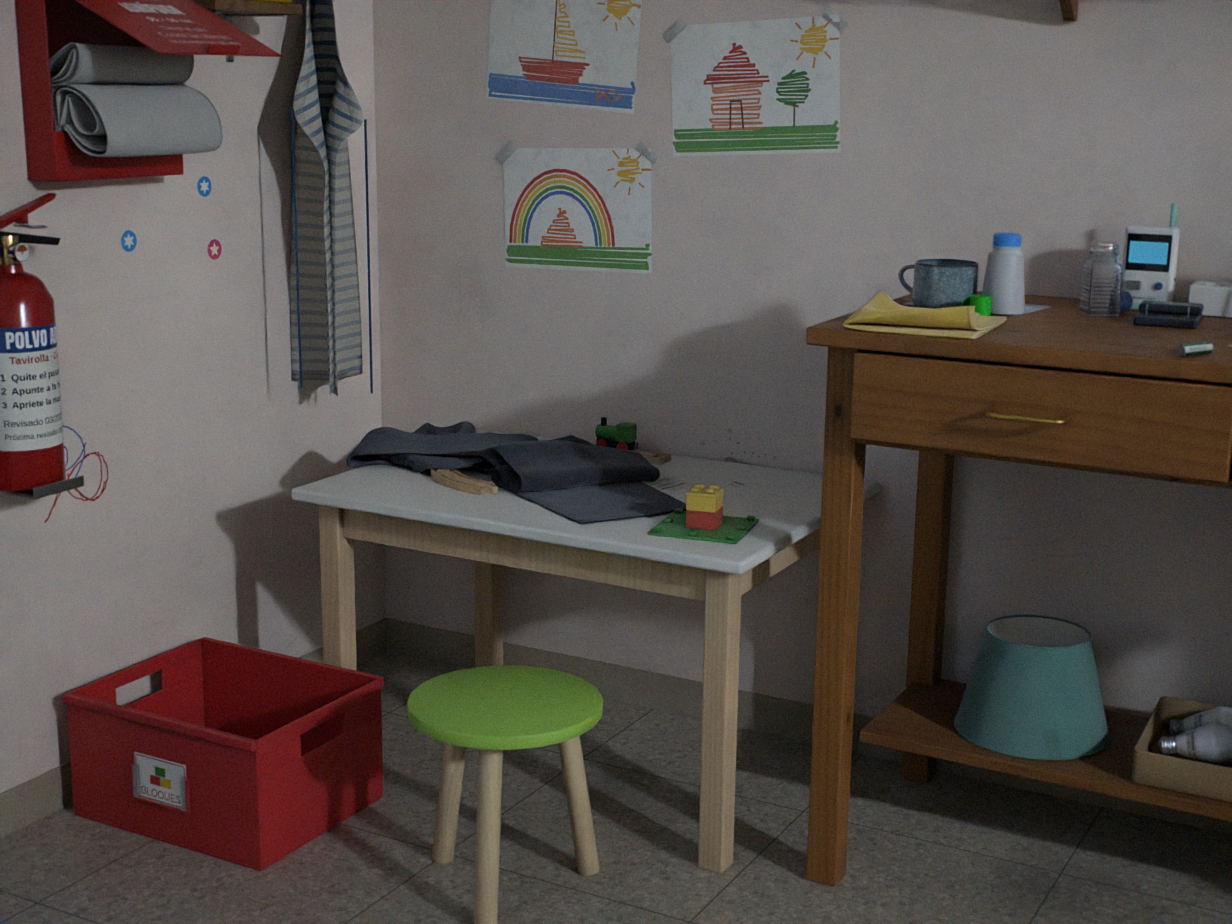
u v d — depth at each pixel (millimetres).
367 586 3190
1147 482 2479
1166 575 2493
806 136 2634
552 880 2348
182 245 2641
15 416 2260
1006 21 2449
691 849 2447
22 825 2494
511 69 2873
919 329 2125
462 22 2904
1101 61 2395
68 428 2479
